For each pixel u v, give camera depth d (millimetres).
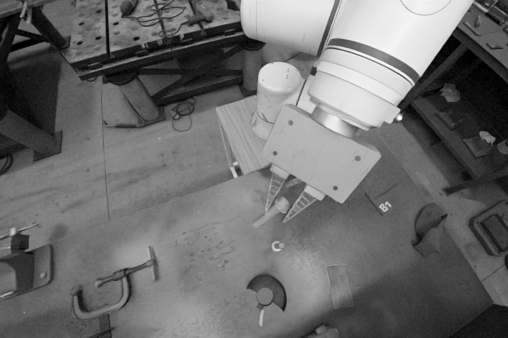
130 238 626
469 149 1470
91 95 2057
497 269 1389
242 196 689
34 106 1997
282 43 300
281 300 552
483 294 563
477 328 501
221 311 549
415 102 1671
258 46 1609
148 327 529
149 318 538
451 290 570
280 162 257
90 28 1266
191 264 598
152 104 1803
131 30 1248
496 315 510
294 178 714
